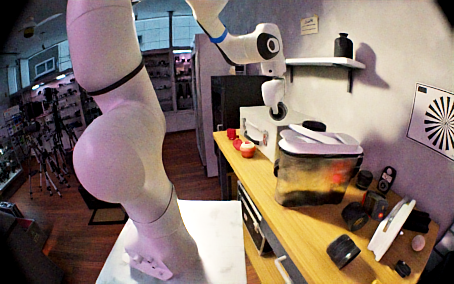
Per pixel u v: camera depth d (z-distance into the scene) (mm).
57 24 1249
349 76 592
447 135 216
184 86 3397
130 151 143
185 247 324
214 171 1942
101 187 128
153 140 191
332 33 620
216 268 330
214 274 314
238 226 459
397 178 431
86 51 131
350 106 640
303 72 908
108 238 1032
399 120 411
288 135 458
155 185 208
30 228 590
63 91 2396
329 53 681
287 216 434
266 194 531
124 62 171
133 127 162
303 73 910
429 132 287
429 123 284
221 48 474
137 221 244
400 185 415
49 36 1428
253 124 855
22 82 1581
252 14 1315
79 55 130
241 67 1152
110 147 129
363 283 197
